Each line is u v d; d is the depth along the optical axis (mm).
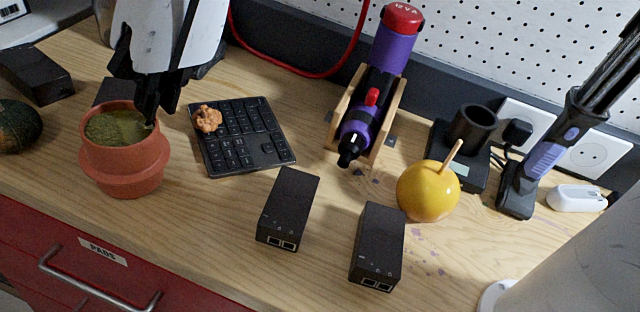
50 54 629
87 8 741
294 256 471
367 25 667
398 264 449
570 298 354
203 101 626
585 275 339
